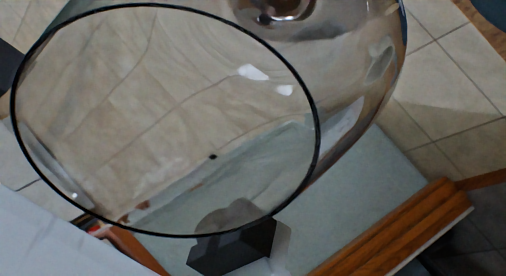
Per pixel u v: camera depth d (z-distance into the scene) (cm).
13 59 15.7
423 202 230.4
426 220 227.4
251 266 17.6
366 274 213.7
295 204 224.3
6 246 11.6
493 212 233.4
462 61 202.0
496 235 239.6
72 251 12.5
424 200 230.7
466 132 218.7
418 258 244.4
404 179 242.2
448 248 262.1
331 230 226.2
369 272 214.3
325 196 229.1
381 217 234.4
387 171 240.6
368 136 242.1
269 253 17.6
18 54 15.9
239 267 17.9
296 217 223.1
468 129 217.3
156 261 201.3
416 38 208.1
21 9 380.1
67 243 12.5
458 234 253.0
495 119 207.5
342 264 213.0
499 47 72.8
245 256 17.6
